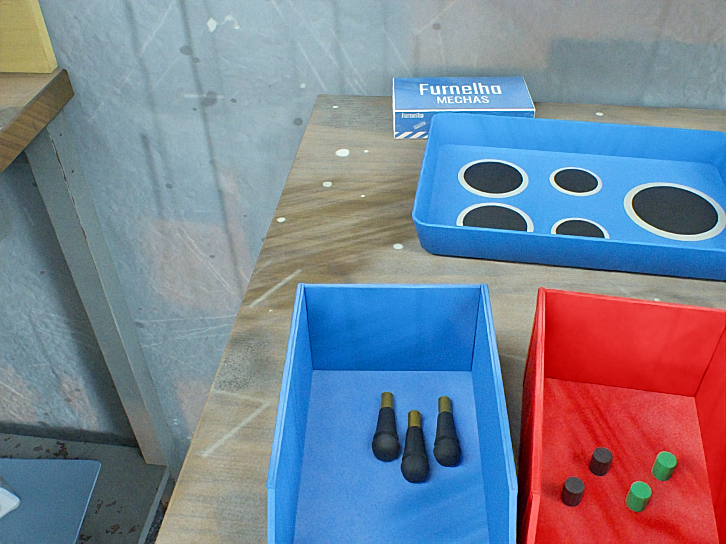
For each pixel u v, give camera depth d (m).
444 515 0.361
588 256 0.498
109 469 1.154
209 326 1.011
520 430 0.404
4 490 1.074
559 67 0.699
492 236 0.498
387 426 0.390
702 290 0.492
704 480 0.371
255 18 0.704
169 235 0.907
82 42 0.742
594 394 0.419
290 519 0.341
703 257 0.479
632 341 0.396
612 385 0.422
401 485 0.375
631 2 0.649
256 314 0.484
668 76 0.691
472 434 0.399
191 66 0.747
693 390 0.411
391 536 0.352
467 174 0.600
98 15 0.720
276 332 0.470
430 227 0.501
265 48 0.724
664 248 0.478
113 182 0.861
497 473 0.325
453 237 0.505
